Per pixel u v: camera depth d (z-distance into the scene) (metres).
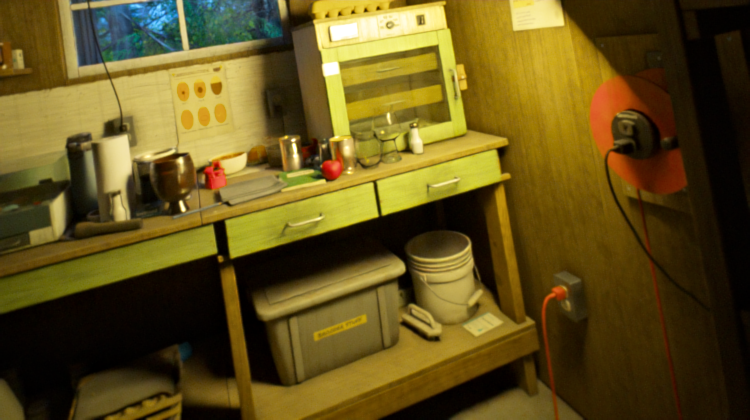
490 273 1.858
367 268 1.604
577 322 1.370
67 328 1.706
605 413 1.373
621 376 1.298
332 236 2.022
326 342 1.513
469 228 1.964
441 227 2.055
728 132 0.657
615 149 0.986
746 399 0.629
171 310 1.812
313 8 1.719
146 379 1.445
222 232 1.349
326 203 1.407
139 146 1.825
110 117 1.805
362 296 1.553
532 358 1.600
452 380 1.488
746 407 0.630
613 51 1.169
